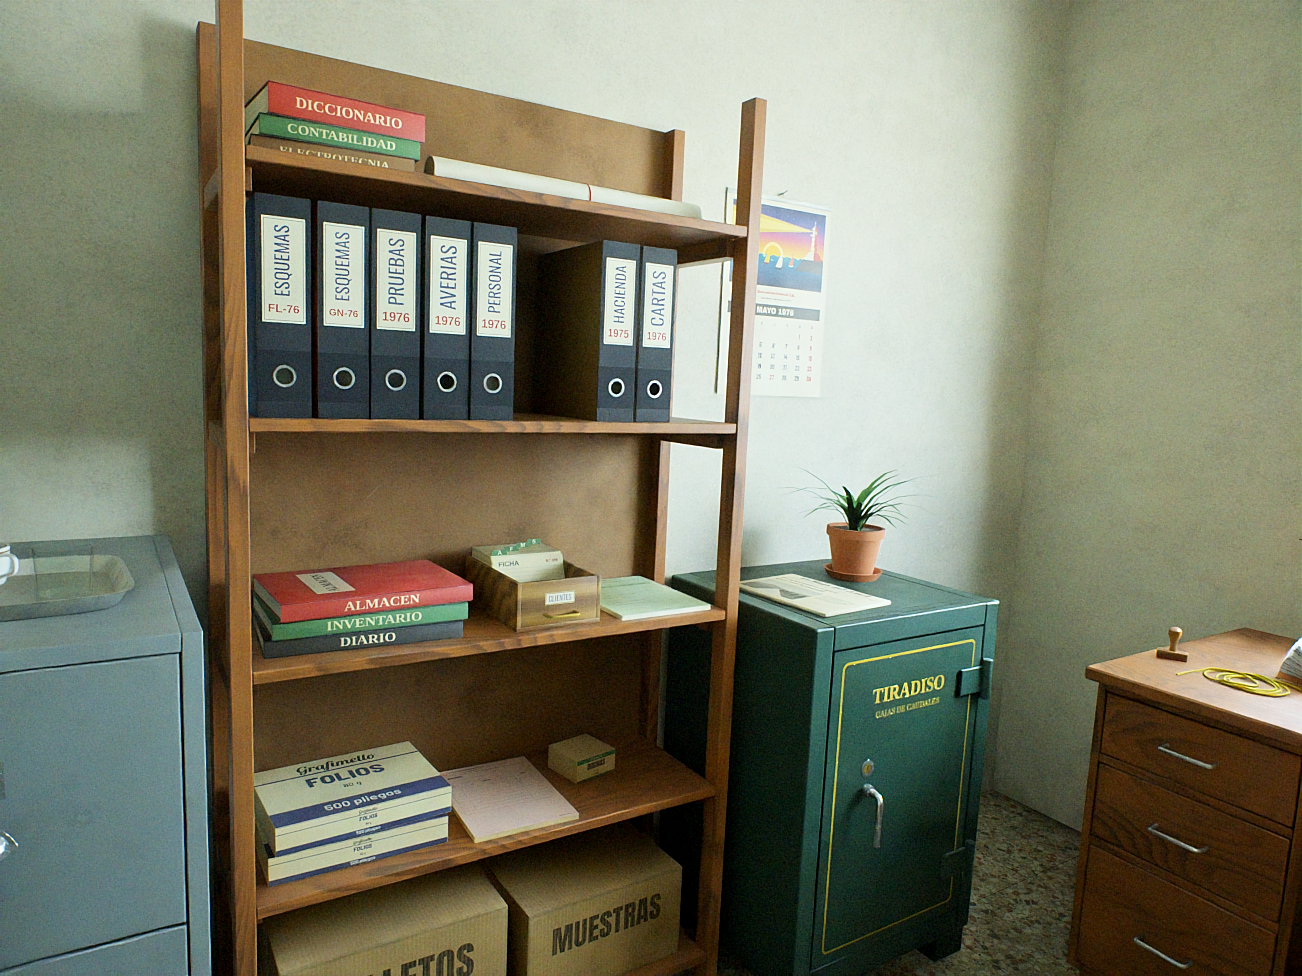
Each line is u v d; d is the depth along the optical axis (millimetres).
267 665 1323
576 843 1900
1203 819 1680
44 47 1321
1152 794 1762
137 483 1464
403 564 1646
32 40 1313
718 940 1869
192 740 975
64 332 1382
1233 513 2255
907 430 2454
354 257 1303
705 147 1976
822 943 1772
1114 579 2528
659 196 1909
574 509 1898
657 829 2160
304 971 1415
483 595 1676
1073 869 2429
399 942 1498
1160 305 2394
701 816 1988
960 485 2609
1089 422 2578
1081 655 2622
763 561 2231
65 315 1380
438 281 1376
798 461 2250
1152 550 2433
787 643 1717
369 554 1672
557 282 1682
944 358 2498
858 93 2197
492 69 1693
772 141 2073
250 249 1280
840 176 2200
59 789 912
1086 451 2589
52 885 920
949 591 2008
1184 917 1716
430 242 1362
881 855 1836
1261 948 1600
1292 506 2141
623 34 1831
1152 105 2395
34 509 1391
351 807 1460
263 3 1470
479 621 1605
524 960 1655
